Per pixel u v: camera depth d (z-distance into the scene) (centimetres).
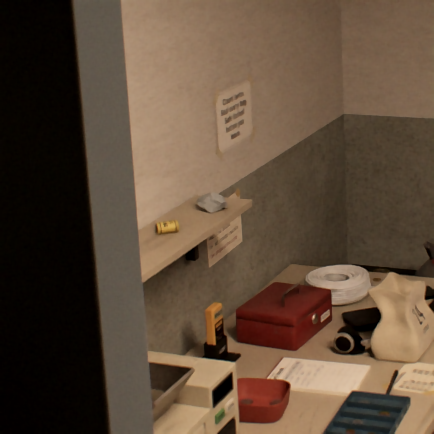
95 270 59.0
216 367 238.9
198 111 295.6
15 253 60.4
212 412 232.6
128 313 62.2
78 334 60.3
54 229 59.2
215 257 309.7
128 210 61.4
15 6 56.6
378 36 378.0
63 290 60.0
